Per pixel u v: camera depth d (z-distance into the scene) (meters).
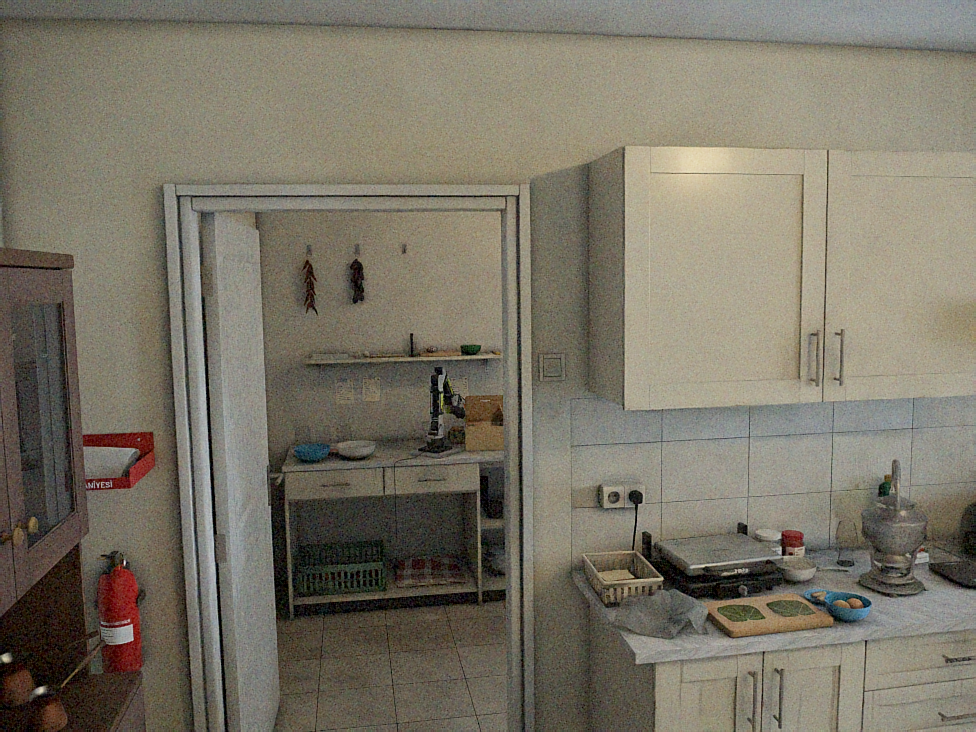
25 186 2.227
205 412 2.413
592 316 2.489
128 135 2.259
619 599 2.289
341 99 2.344
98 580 2.285
